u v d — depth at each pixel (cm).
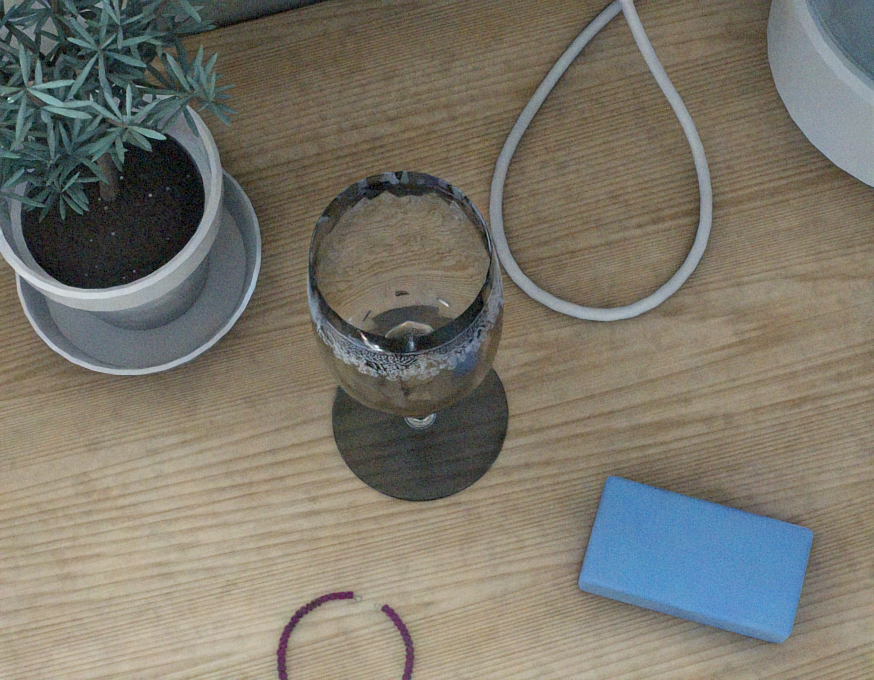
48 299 75.8
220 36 81.0
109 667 70.0
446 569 71.0
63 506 72.7
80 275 68.1
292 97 79.6
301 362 74.7
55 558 71.8
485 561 71.1
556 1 81.0
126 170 69.5
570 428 73.1
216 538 71.9
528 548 71.2
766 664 69.0
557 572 70.8
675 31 80.1
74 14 57.0
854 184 76.8
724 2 80.6
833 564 70.4
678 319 74.7
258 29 81.0
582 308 74.5
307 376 74.4
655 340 74.4
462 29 80.6
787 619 67.4
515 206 77.0
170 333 75.0
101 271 68.0
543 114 78.7
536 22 80.6
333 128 78.9
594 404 73.4
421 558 71.3
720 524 69.0
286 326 75.3
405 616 70.4
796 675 68.8
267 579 71.2
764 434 72.6
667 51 79.7
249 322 75.5
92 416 74.1
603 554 68.8
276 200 77.6
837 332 74.2
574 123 78.5
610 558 68.7
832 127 74.4
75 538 72.1
